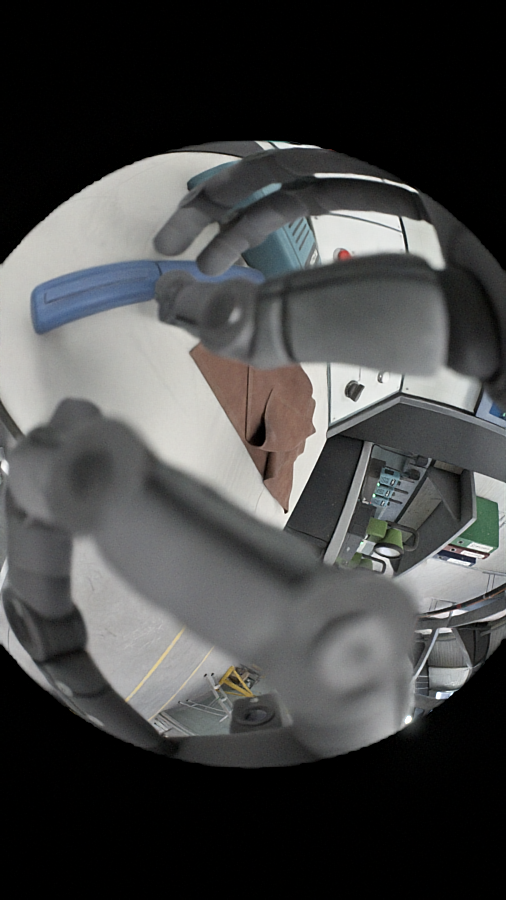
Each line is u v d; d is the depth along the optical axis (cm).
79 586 67.4
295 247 9.0
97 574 76.3
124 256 5.3
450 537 57.9
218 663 248.2
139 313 7.2
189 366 10.3
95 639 72.1
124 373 7.6
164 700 137.7
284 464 23.2
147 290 5.8
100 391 6.9
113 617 84.5
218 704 224.7
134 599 97.5
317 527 57.9
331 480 67.2
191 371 10.6
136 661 100.2
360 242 18.1
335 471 69.1
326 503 62.2
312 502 63.7
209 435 13.0
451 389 32.7
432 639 141.7
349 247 18.5
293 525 60.2
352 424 40.8
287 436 19.7
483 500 59.9
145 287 5.6
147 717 107.2
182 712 154.5
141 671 104.7
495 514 52.6
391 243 18.3
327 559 51.7
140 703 100.3
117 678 81.6
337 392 34.4
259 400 16.4
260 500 21.7
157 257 6.5
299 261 9.9
